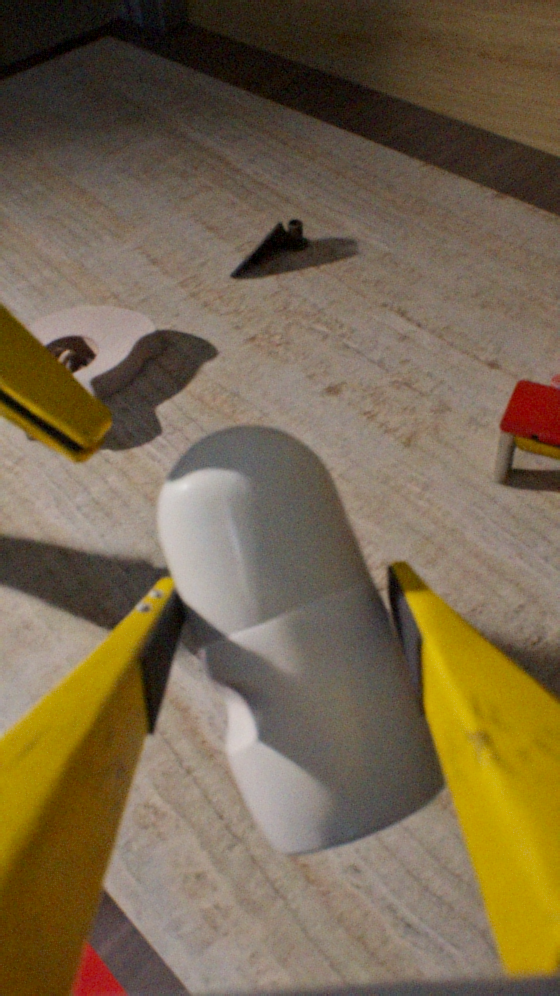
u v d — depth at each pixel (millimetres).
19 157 755
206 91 820
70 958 92
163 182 712
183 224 668
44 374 175
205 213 677
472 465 486
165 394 540
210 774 376
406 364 546
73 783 100
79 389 177
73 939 93
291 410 524
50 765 102
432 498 472
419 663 139
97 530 470
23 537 470
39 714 117
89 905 101
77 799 99
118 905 343
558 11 632
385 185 689
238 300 600
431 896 338
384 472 486
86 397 177
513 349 549
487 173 694
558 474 478
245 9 862
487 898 97
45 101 826
